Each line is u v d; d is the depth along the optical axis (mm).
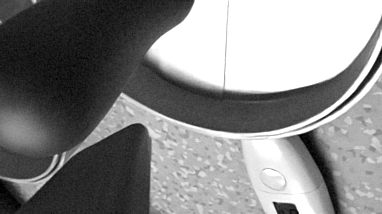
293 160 204
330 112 172
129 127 80
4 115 117
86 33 124
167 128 246
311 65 179
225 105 204
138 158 74
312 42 173
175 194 274
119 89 132
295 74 184
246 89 198
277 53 182
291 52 179
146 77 214
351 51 169
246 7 177
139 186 71
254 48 185
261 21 177
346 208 223
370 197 213
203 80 205
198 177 257
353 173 210
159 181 274
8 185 357
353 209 222
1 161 308
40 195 79
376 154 199
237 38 186
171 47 202
